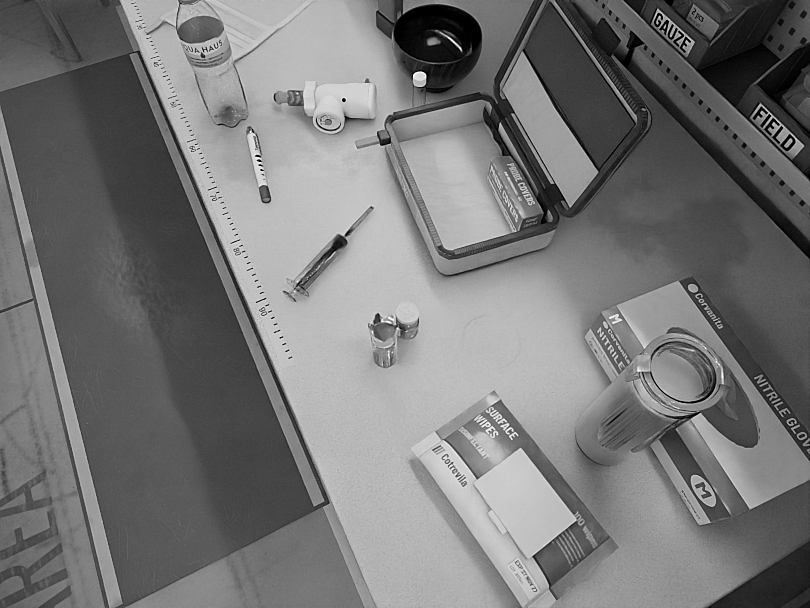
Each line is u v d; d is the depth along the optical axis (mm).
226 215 787
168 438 1541
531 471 573
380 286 739
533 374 686
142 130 2046
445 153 825
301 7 989
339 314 720
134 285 1756
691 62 723
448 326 714
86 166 1967
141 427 1554
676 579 586
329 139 853
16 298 1736
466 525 580
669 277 751
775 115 647
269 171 824
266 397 1597
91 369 1629
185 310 1718
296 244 767
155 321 1700
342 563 1410
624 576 586
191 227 1857
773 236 783
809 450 576
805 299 738
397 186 814
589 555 568
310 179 818
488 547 558
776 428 586
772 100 648
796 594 923
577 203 685
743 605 915
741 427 594
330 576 1396
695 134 992
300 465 1512
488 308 726
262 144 847
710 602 577
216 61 757
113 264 1789
